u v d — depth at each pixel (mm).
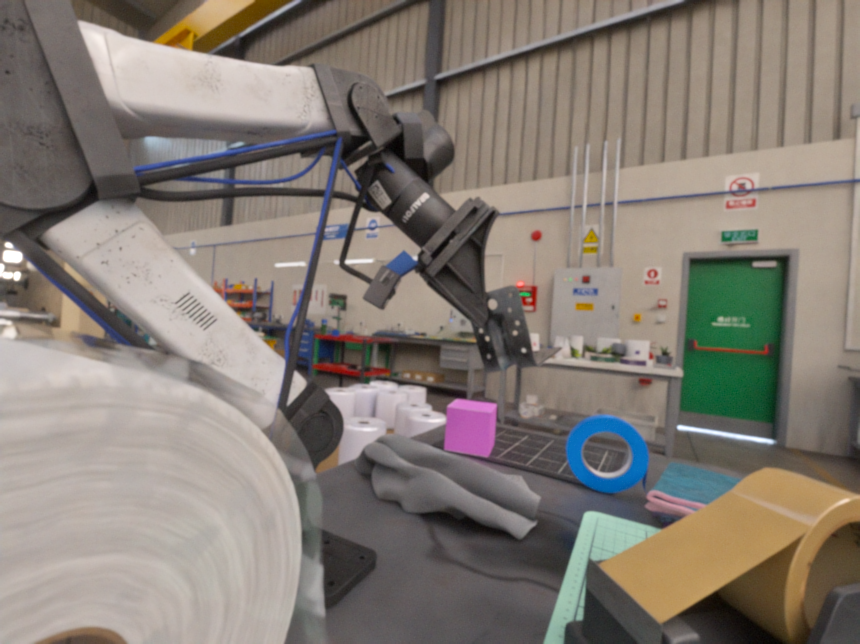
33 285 2671
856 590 196
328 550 333
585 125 5202
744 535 218
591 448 720
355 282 7089
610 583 215
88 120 216
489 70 5973
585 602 237
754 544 210
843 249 3693
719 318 4335
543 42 5358
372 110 354
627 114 4916
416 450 489
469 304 404
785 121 4078
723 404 4290
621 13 4982
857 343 3621
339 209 7369
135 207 251
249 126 304
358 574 306
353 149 394
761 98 4193
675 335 4429
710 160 4296
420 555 353
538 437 774
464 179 6169
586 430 525
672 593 198
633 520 447
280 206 8587
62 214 225
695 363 4443
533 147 5564
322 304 7513
